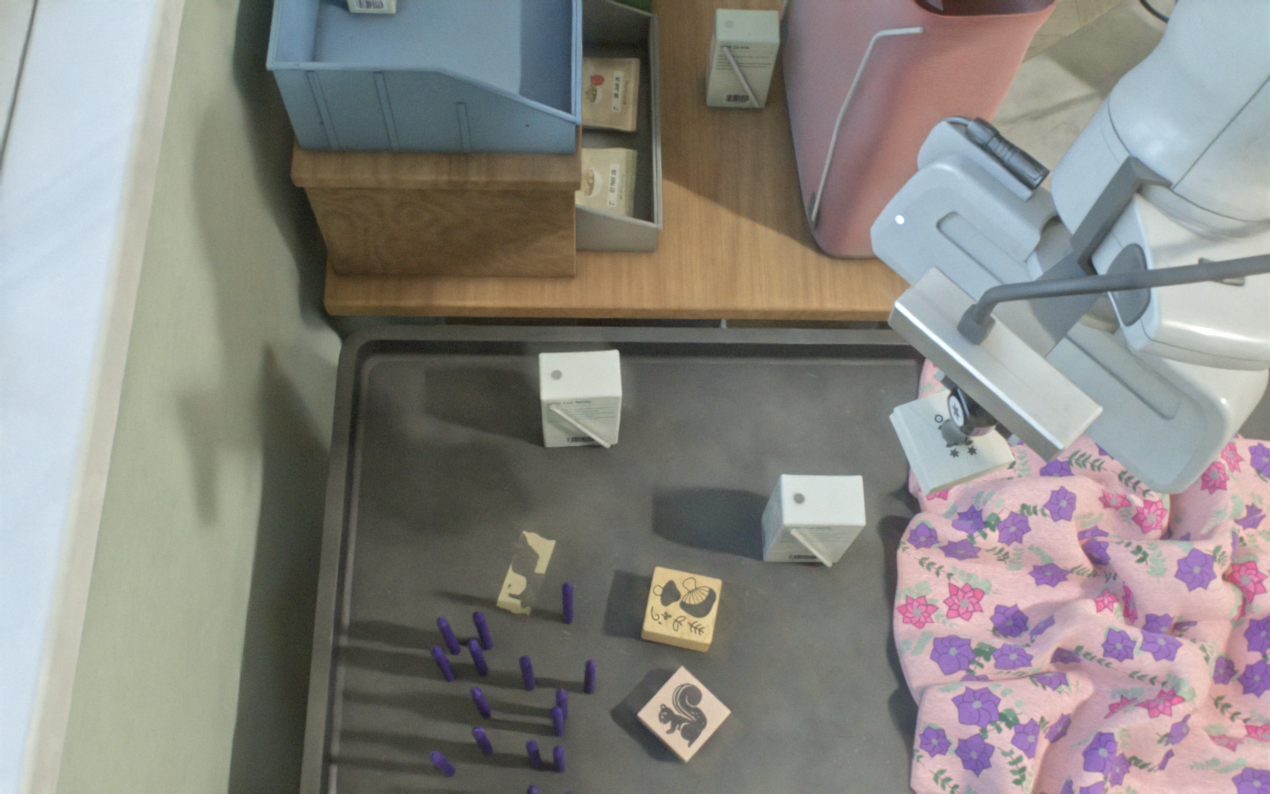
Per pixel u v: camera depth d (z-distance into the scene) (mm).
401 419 1016
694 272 1184
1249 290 489
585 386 920
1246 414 551
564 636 953
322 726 890
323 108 942
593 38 1267
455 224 1079
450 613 956
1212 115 460
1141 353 544
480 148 997
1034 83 1382
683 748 901
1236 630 967
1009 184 576
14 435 509
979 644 928
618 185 1195
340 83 916
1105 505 977
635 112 1231
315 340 1236
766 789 916
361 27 1041
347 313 1172
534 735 923
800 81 1196
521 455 1008
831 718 938
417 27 1044
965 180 576
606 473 1006
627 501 997
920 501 991
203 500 870
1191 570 926
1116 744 890
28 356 523
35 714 468
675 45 1286
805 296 1179
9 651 476
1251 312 485
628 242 1171
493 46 1040
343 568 958
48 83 577
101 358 527
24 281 537
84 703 662
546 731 925
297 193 1153
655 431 1022
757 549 987
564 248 1120
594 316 1184
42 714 471
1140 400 569
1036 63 1393
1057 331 505
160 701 783
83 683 661
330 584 930
